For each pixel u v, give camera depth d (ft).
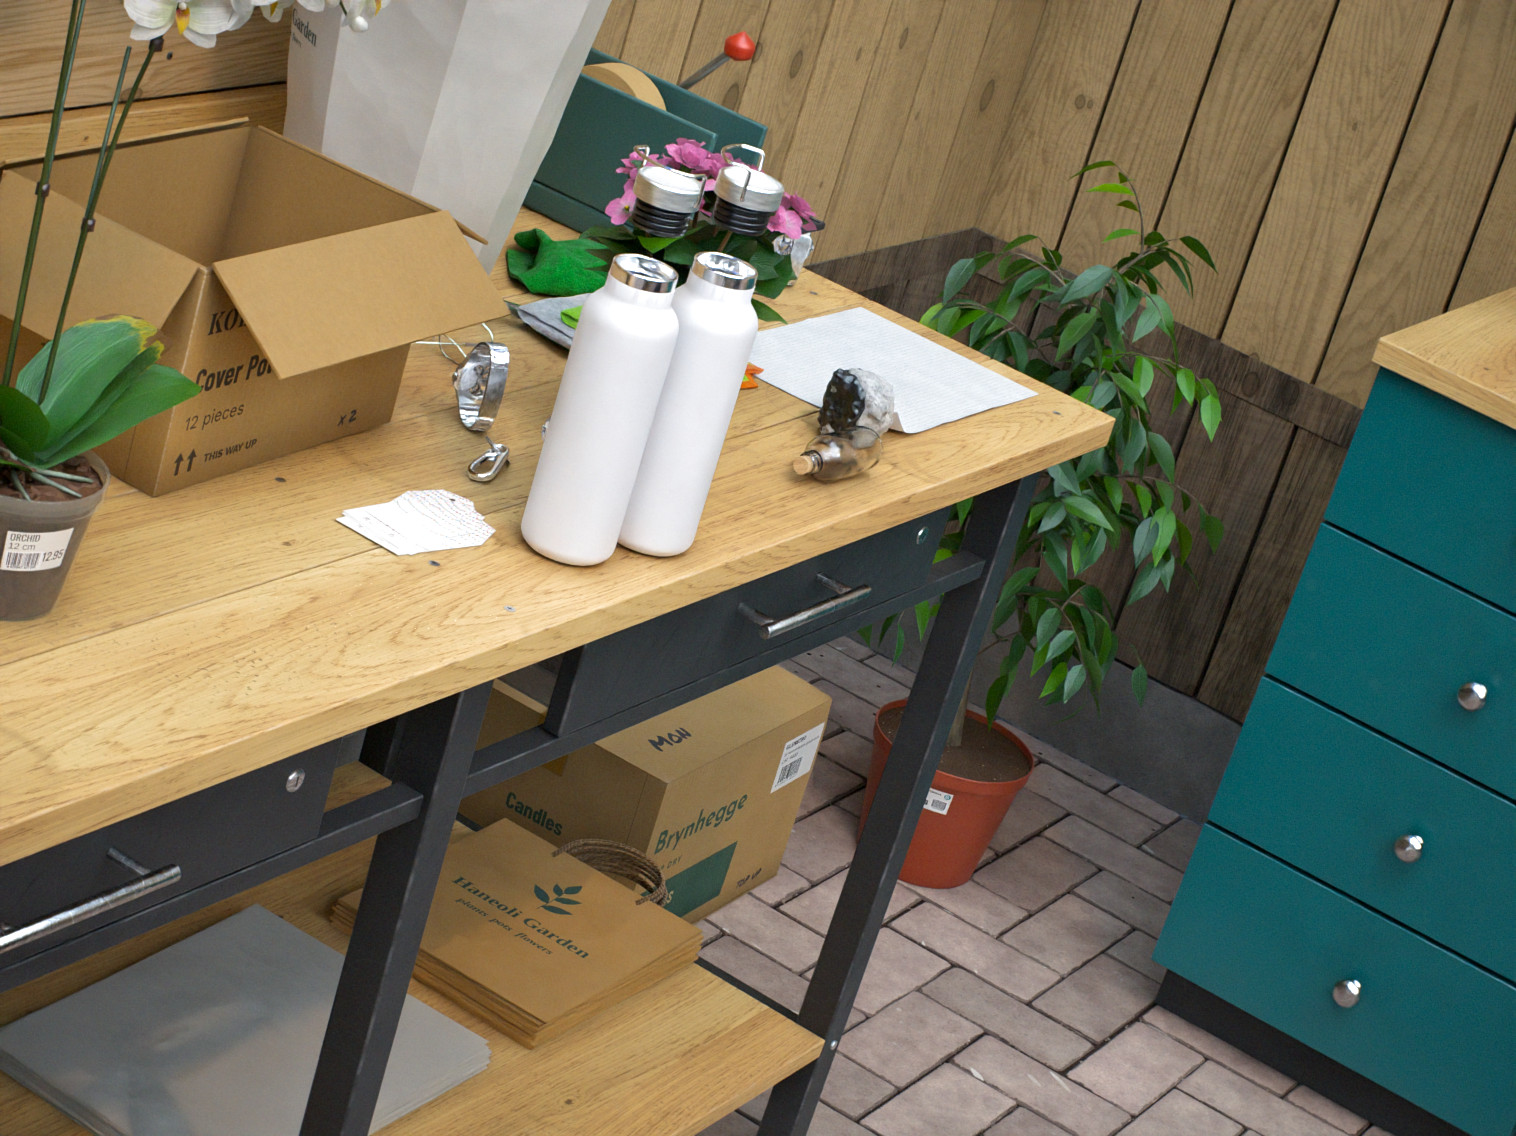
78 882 6.516
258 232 8.350
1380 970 12.111
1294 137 13.682
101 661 6.650
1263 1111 12.336
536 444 8.442
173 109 9.130
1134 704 14.643
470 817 12.059
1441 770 11.819
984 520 10.045
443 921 10.512
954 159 14.087
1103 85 14.113
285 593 7.201
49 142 6.356
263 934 10.182
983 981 12.674
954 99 13.805
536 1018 10.149
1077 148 14.243
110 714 6.455
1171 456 12.771
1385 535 11.758
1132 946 13.300
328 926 10.498
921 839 13.128
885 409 8.994
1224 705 14.405
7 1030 9.261
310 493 7.740
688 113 10.212
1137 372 12.409
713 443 7.874
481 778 7.847
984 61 13.893
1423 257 13.482
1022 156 14.396
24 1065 9.144
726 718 12.198
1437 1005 12.010
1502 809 11.718
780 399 9.292
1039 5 14.110
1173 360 14.194
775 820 12.688
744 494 8.542
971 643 10.208
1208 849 12.405
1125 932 13.404
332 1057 7.977
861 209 13.530
